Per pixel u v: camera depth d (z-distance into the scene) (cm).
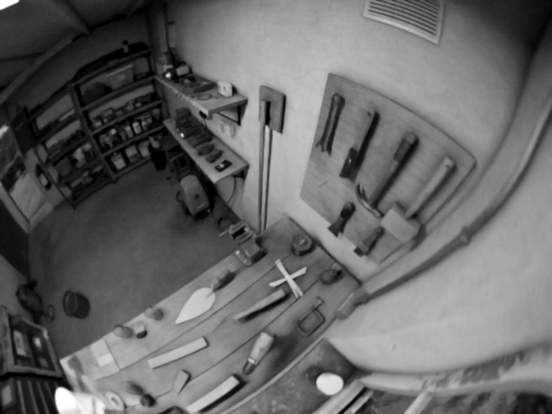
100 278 163.0
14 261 89.5
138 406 44.0
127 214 221.3
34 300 91.8
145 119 255.5
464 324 15.0
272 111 88.8
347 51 49.8
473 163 33.5
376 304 54.3
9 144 192.0
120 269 174.7
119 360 60.0
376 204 69.0
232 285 96.1
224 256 198.5
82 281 154.5
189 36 113.5
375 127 54.7
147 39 187.1
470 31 14.9
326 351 62.7
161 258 190.0
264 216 168.1
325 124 65.2
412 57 35.8
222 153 148.1
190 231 214.3
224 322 83.6
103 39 137.6
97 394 36.8
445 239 39.5
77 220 205.2
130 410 39.6
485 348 9.9
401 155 48.0
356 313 65.1
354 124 60.2
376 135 55.8
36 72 71.1
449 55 26.4
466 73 25.1
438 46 27.4
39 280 128.8
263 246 111.8
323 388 38.0
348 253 102.3
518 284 6.5
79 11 34.0
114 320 138.2
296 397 50.3
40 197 221.3
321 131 73.1
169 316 82.0
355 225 83.4
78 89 157.0
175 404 52.0
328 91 60.9
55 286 136.4
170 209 231.7
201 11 87.0
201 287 93.9
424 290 32.4
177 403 52.7
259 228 168.2
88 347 57.3
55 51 52.8
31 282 115.9
